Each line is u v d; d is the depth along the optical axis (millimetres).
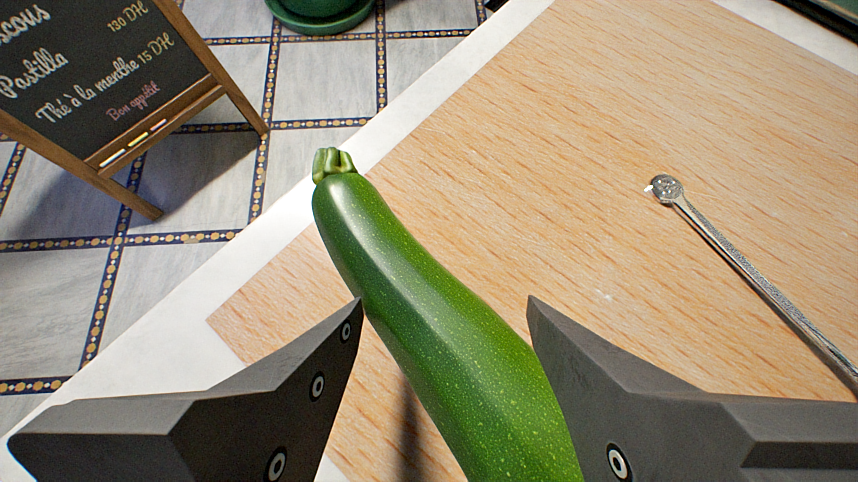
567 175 180
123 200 991
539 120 191
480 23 1391
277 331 152
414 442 138
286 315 155
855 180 180
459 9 1416
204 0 1422
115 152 913
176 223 1091
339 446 138
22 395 922
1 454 137
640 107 195
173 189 1131
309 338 94
